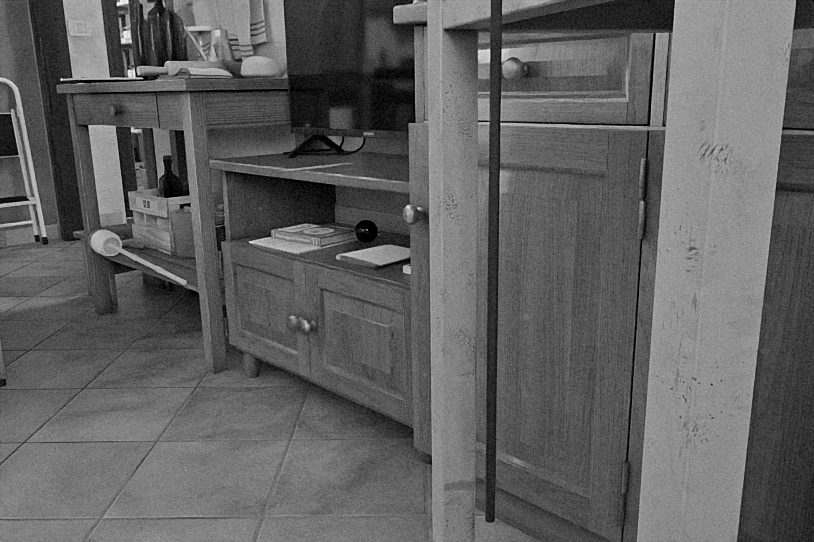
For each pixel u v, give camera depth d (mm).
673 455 367
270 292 1781
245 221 1929
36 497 1430
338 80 1762
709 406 353
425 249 1259
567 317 1072
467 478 755
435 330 726
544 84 1050
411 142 1234
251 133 2442
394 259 1629
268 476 1491
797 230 822
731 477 368
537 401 1144
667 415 369
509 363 1171
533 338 1126
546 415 1136
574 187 1026
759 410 892
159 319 2533
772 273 850
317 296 1639
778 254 841
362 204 2097
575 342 1072
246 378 2000
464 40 644
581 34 989
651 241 951
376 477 1479
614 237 989
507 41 1079
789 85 821
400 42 1589
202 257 1952
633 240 970
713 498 368
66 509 1387
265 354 1852
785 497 889
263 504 1391
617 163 965
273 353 1823
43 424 1745
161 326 2457
